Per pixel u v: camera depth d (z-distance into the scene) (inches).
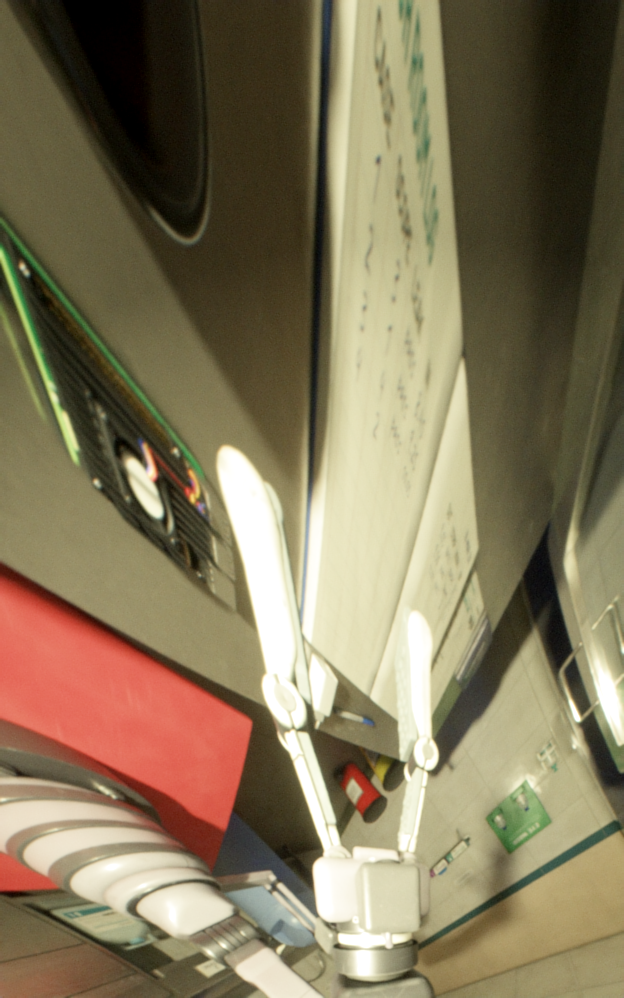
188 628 12.79
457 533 18.54
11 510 10.11
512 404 18.00
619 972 69.50
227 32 9.78
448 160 12.45
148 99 8.56
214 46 9.72
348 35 10.59
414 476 15.24
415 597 18.59
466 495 17.78
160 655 38.95
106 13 8.57
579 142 15.51
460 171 13.13
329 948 6.66
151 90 8.55
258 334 11.14
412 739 3.91
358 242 11.57
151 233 9.78
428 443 15.11
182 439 10.90
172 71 8.41
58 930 47.57
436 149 12.17
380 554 15.69
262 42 10.07
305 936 61.43
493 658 61.35
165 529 10.75
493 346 16.03
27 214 9.04
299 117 10.64
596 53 14.84
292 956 92.84
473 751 70.69
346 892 3.48
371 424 13.30
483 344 15.67
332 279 11.55
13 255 8.77
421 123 11.78
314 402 12.31
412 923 3.13
